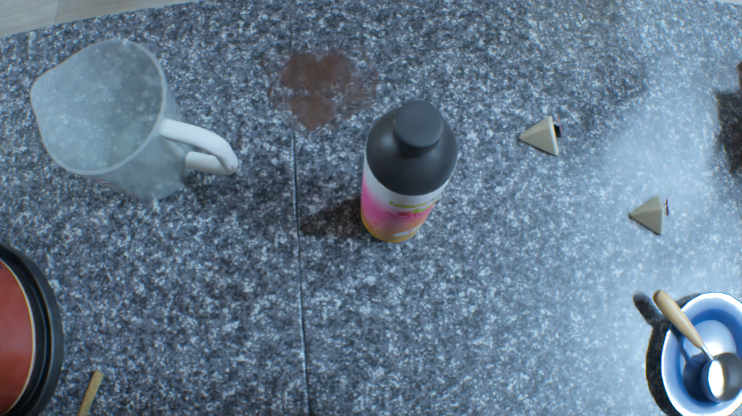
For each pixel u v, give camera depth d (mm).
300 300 482
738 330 470
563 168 512
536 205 504
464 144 514
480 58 533
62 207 494
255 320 477
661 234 497
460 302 484
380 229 445
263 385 466
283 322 477
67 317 472
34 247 485
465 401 466
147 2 1552
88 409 449
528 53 536
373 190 360
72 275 480
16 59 527
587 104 526
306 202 500
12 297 416
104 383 461
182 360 468
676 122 526
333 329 477
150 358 467
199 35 533
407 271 489
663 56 542
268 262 488
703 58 544
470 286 487
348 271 488
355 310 481
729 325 475
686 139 522
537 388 469
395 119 295
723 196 510
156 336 472
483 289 487
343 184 504
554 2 550
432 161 315
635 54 541
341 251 491
